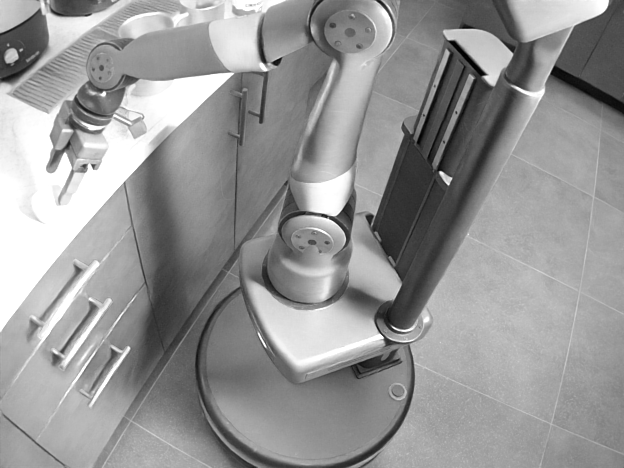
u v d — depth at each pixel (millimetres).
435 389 1698
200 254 1432
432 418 1639
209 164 1225
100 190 803
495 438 1637
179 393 1517
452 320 1859
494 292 1964
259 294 960
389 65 2647
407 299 883
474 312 1896
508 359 1814
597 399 1789
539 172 2412
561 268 2103
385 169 2205
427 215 908
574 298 2029
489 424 1662
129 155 855
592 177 2491
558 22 401
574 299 2026
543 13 395
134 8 1156
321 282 911
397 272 1058
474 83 707
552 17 397
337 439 1289
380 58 604
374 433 1316
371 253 1061
